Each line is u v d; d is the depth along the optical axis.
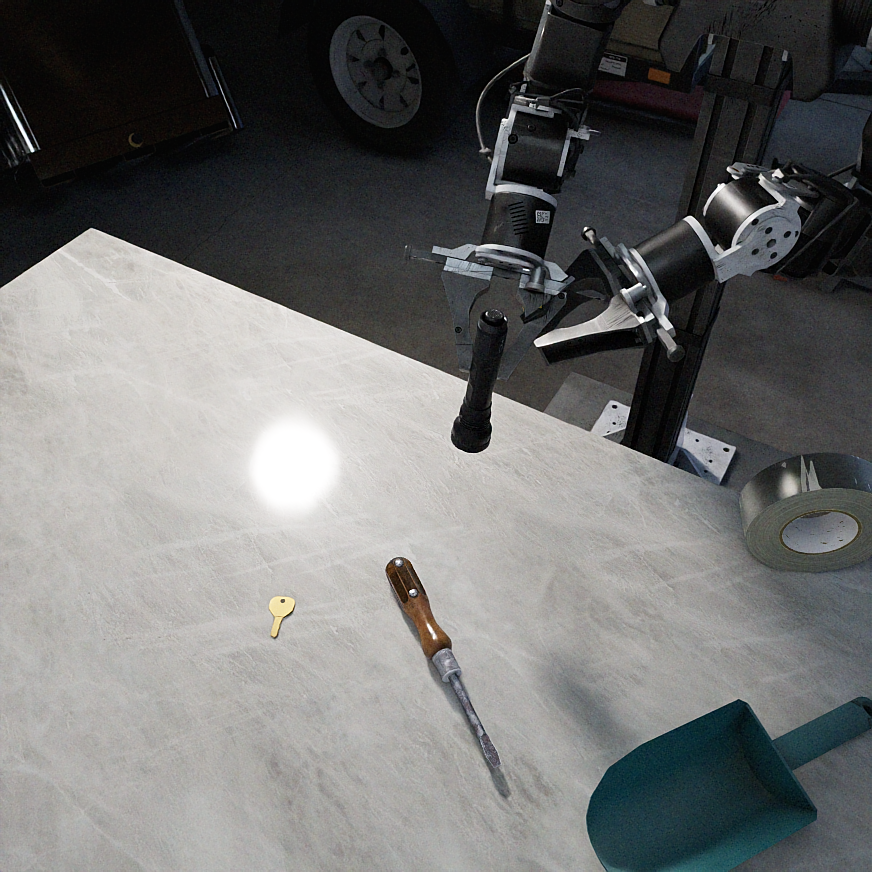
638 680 0.777
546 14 0.818
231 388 1.029
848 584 0.844
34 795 0.711
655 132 2.831
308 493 0.922
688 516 0.900
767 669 0.784
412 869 0.672
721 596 0.836
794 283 2.298
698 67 2.230
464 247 0.732
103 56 2.156
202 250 2.403
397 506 0.910
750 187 0.675
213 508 0.909
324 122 2.881
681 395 1.036
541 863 0.675
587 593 0.838
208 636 0.808
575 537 0.883
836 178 2.643
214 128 2.439
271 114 2.918
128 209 2.539
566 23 0.801
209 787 0.715
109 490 0.925
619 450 0.962
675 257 0.674
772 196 0.666
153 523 0.896
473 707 0.761
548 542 0.879
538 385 2.041
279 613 0.822
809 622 0.816
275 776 0.721
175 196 2.585
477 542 0.879
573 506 0.909
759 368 2.078
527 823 0.695
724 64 0.767
